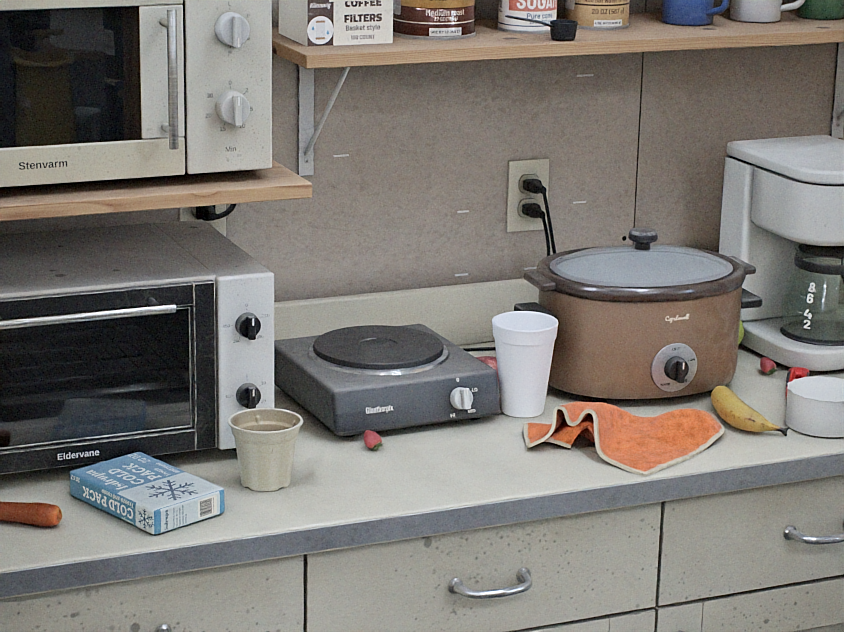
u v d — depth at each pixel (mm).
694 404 2884
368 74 2999
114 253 2651
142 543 2359
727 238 3144
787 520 2744
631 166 3222
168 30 2398
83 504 2472
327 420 2712
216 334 2575
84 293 2481
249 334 2560
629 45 2875
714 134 3268
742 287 3126
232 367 2589
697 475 2629
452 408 2758
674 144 3243
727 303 2875
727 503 2695
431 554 2533
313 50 2723
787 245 3136
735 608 2750
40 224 2863
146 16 2424
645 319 2818
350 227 3056
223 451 2660
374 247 3081
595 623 2663
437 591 2551
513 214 3155
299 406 2840
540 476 2596
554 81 3126
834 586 2809
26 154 2413
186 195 2471
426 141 3067
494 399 2784
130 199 2444
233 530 2403
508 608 2602
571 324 2845
